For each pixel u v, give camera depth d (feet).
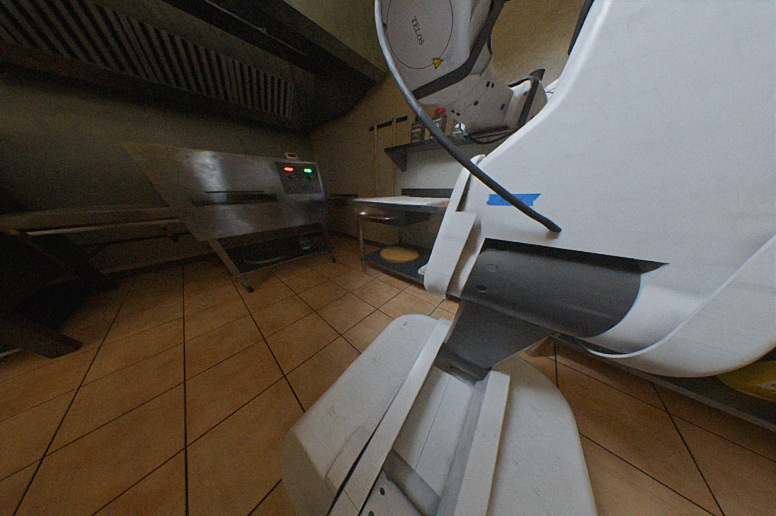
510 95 1.002
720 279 0.350
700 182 0.326
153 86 4.035
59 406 2.050
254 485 1.497
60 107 3.503
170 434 1.812
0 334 2.217
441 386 1.461
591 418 1.919
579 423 1.879
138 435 1.806
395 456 1.294
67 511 1.381
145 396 2.144
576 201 0.430
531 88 0.961
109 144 4.035
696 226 0.345
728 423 1.872
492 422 1.016
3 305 2.171
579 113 0.380
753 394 1.565
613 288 0.437
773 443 1.725
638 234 0.392
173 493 1.460
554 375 2.358
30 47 3.016
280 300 3.971
